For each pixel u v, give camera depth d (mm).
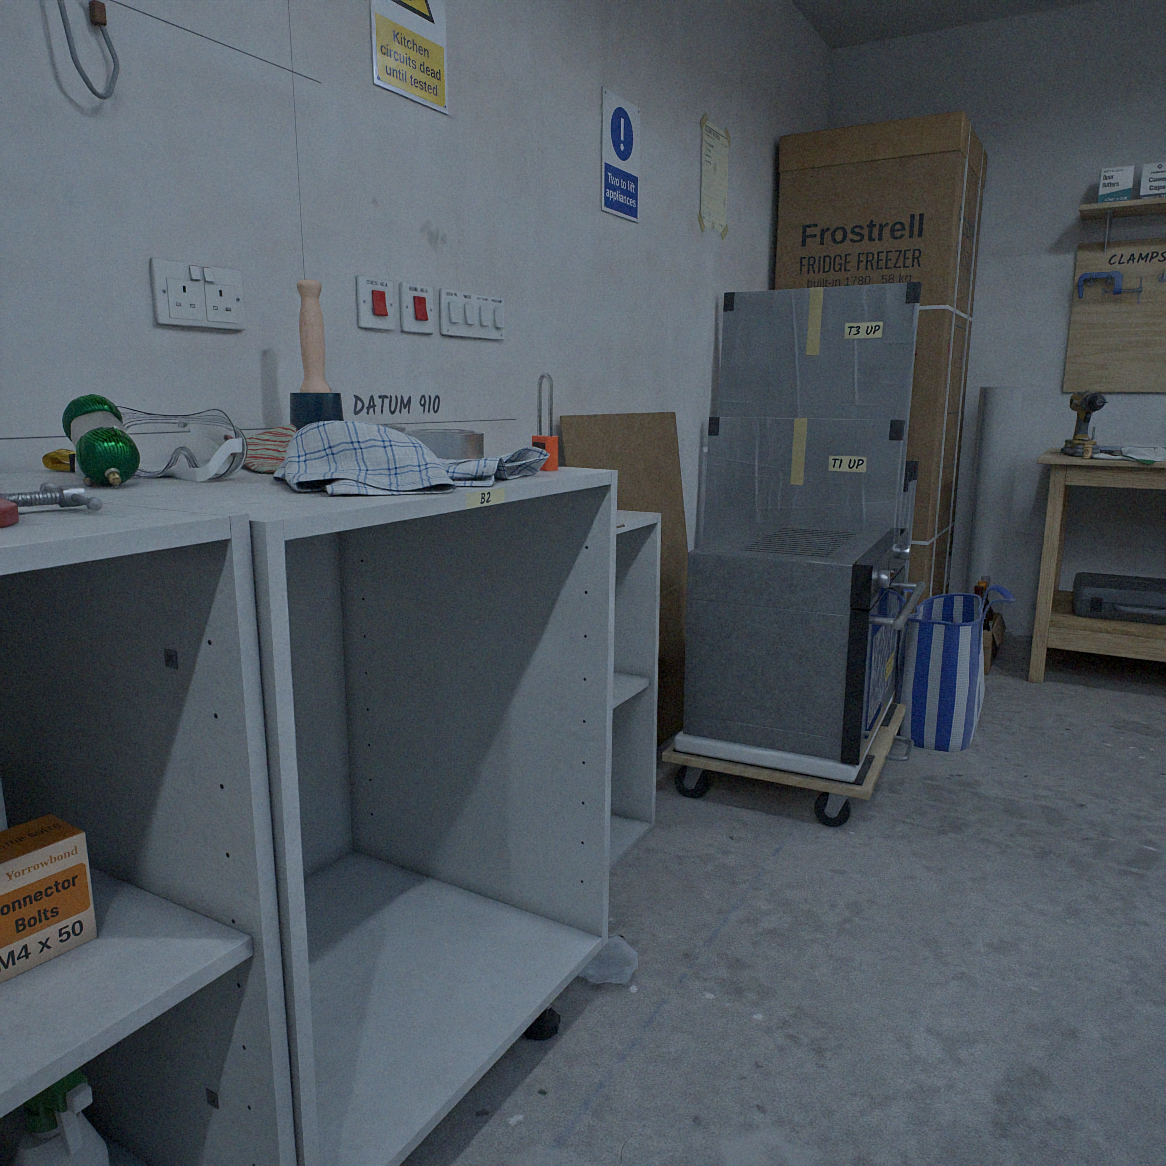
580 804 1339
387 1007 1202
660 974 1533
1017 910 1728
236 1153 864
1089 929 1667
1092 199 3315
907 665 2500
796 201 3194
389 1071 1090
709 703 2107
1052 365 3473
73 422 944
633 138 2321
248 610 733
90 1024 677
